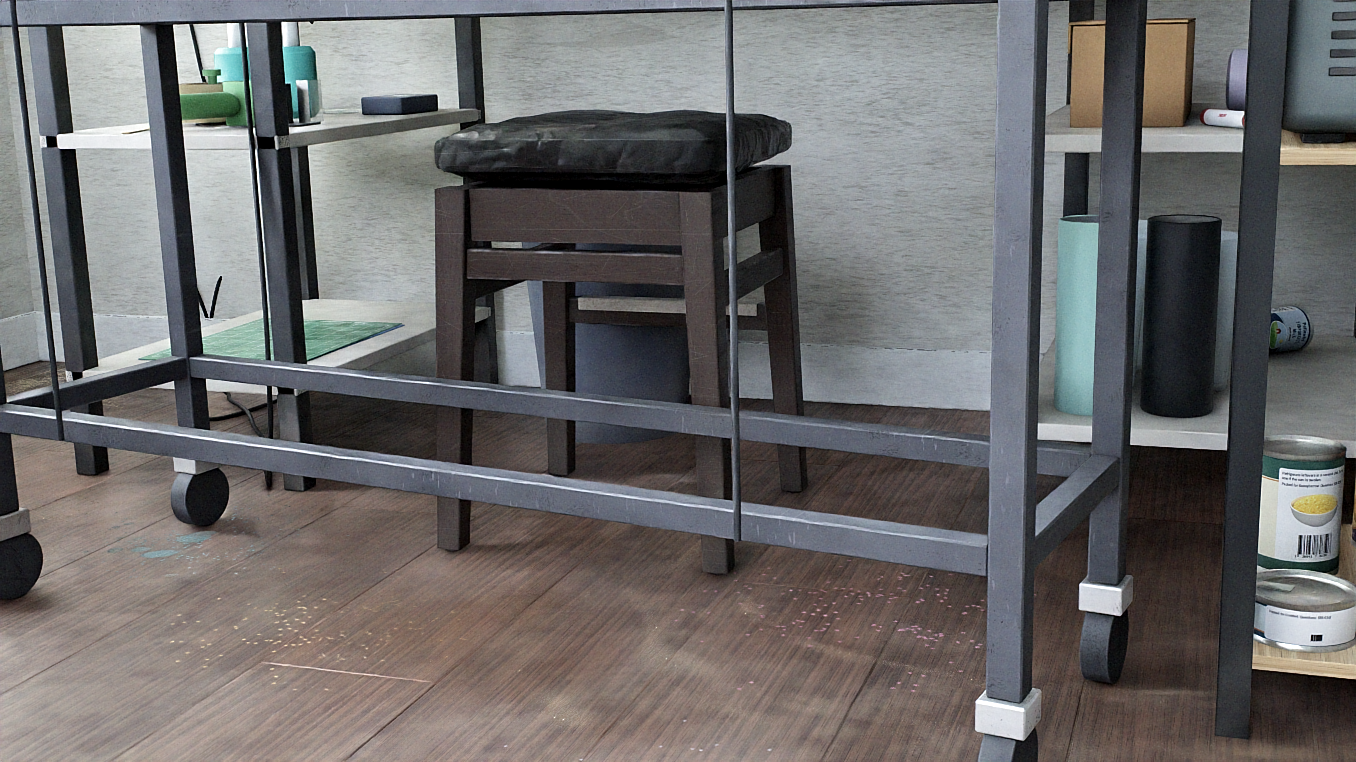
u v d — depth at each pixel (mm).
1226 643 1262
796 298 1910
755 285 1775
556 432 2034
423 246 2583
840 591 1619
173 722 1352
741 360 2438
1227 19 2132
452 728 1326
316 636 1534
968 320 2326
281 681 1431
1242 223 1192
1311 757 1241
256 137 1926
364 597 1635
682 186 1902
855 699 1368
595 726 1323
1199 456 2075
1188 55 1727
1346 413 1708
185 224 1810
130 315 2783
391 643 1512
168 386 2043
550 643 1502
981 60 2243
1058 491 1238
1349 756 1242
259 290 2699
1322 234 2150
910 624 1527
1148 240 1699
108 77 2704
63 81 2019
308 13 1310
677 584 1650
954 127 2274
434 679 1426
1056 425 1692
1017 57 1037
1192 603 1565
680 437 2231
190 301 1826
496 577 1685
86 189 2766
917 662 1437
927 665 1430
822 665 1435
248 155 2650
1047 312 2287
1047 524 1159
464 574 1696
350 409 2443
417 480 1354
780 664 1440
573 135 1646
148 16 1395
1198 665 1417
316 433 2303
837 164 2339
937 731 1299
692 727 1316
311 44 2570
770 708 1349
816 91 2326
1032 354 1080
